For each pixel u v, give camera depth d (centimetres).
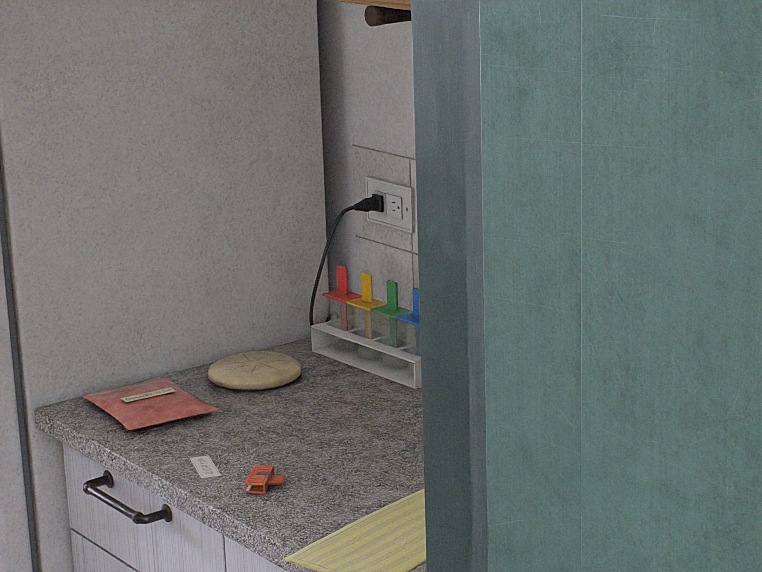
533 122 124.2
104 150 254.1
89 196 254.1
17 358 253.6
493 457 135.5
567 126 121.5
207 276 269.6
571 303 124.8
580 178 121.5
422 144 141.7
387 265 278.1
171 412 245.9
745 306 111.0
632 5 113.7
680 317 115.8
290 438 238.4
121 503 237.0
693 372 115.9
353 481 223.0
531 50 122.9
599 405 123.9
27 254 249.9
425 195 142.7
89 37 248.9
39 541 261.4
